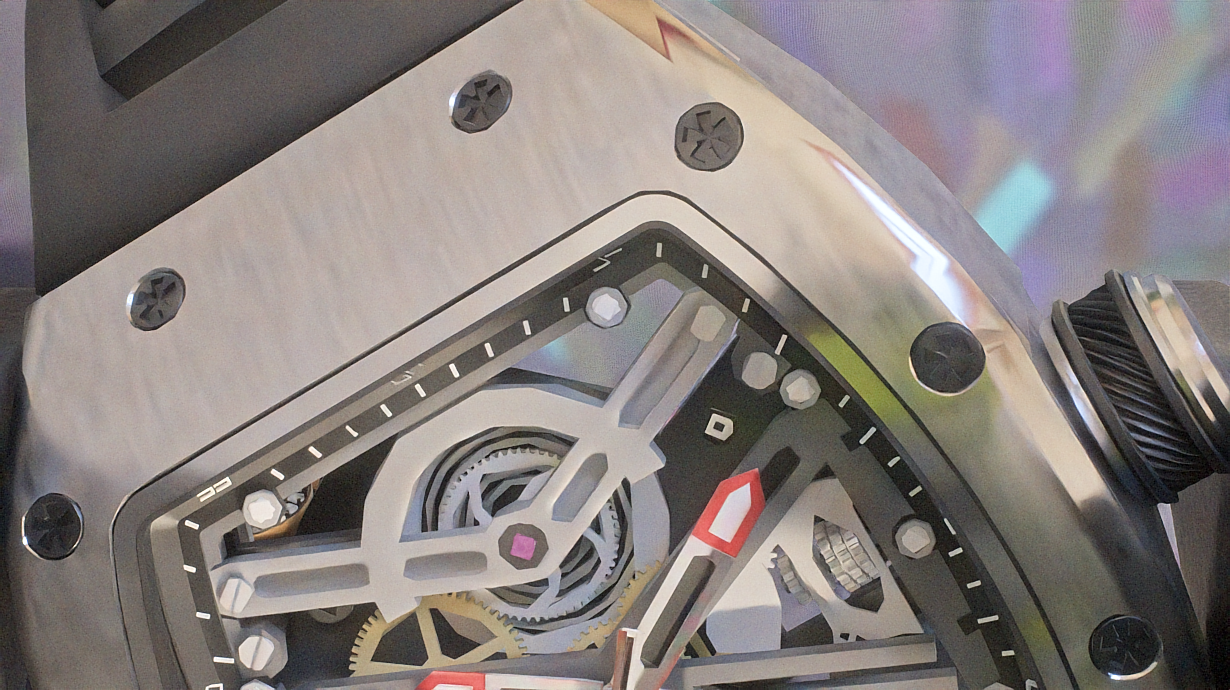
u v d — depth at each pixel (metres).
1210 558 0.126
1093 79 0.248
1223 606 0.123
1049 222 0.254
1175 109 0.249
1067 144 0.250
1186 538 0.131
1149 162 0.251
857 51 0.247
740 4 0.245
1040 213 0.253
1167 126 0.249
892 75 0.248
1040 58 0.247
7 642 0.124
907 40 0.246
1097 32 0.246
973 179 0.252
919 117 0.249
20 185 0.253
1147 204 0.253
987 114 0.249
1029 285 0.257
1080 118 0.249
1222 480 0.123
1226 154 0.251
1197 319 0.130
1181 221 0.254
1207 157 0.251
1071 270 0.256
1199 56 0.246
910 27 0.246
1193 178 0.252
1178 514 0.133
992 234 0.254
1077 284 0.257
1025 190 0.252
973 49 0.246
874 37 0.246
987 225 0.254
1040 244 0.255
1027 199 0.253
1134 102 0.248
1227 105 0.249
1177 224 0.254
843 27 0.246
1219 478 0.124
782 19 0.245
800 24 0.245
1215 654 0.125
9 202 0.254
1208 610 0.126
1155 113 0.249
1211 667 0.126
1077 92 0.248
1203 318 0.130
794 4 0.245
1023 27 0.245
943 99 0.249
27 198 0.254
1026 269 0.256
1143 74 0.247
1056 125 0.250
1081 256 0.255
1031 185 0.252
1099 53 0.246
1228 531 0.122
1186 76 0.247
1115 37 0.246
